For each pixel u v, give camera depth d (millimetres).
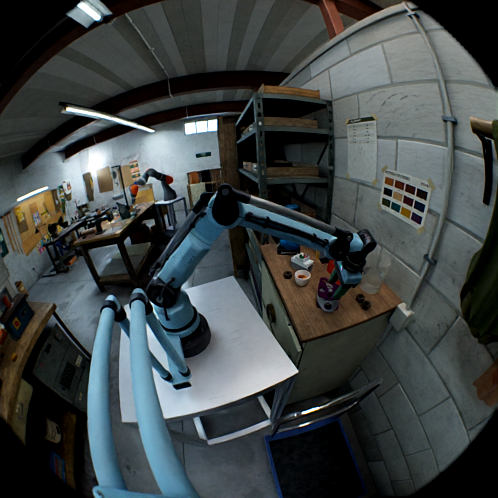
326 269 781
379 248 683
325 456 506
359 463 426
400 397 438
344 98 633
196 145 4805
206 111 3787
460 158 215
